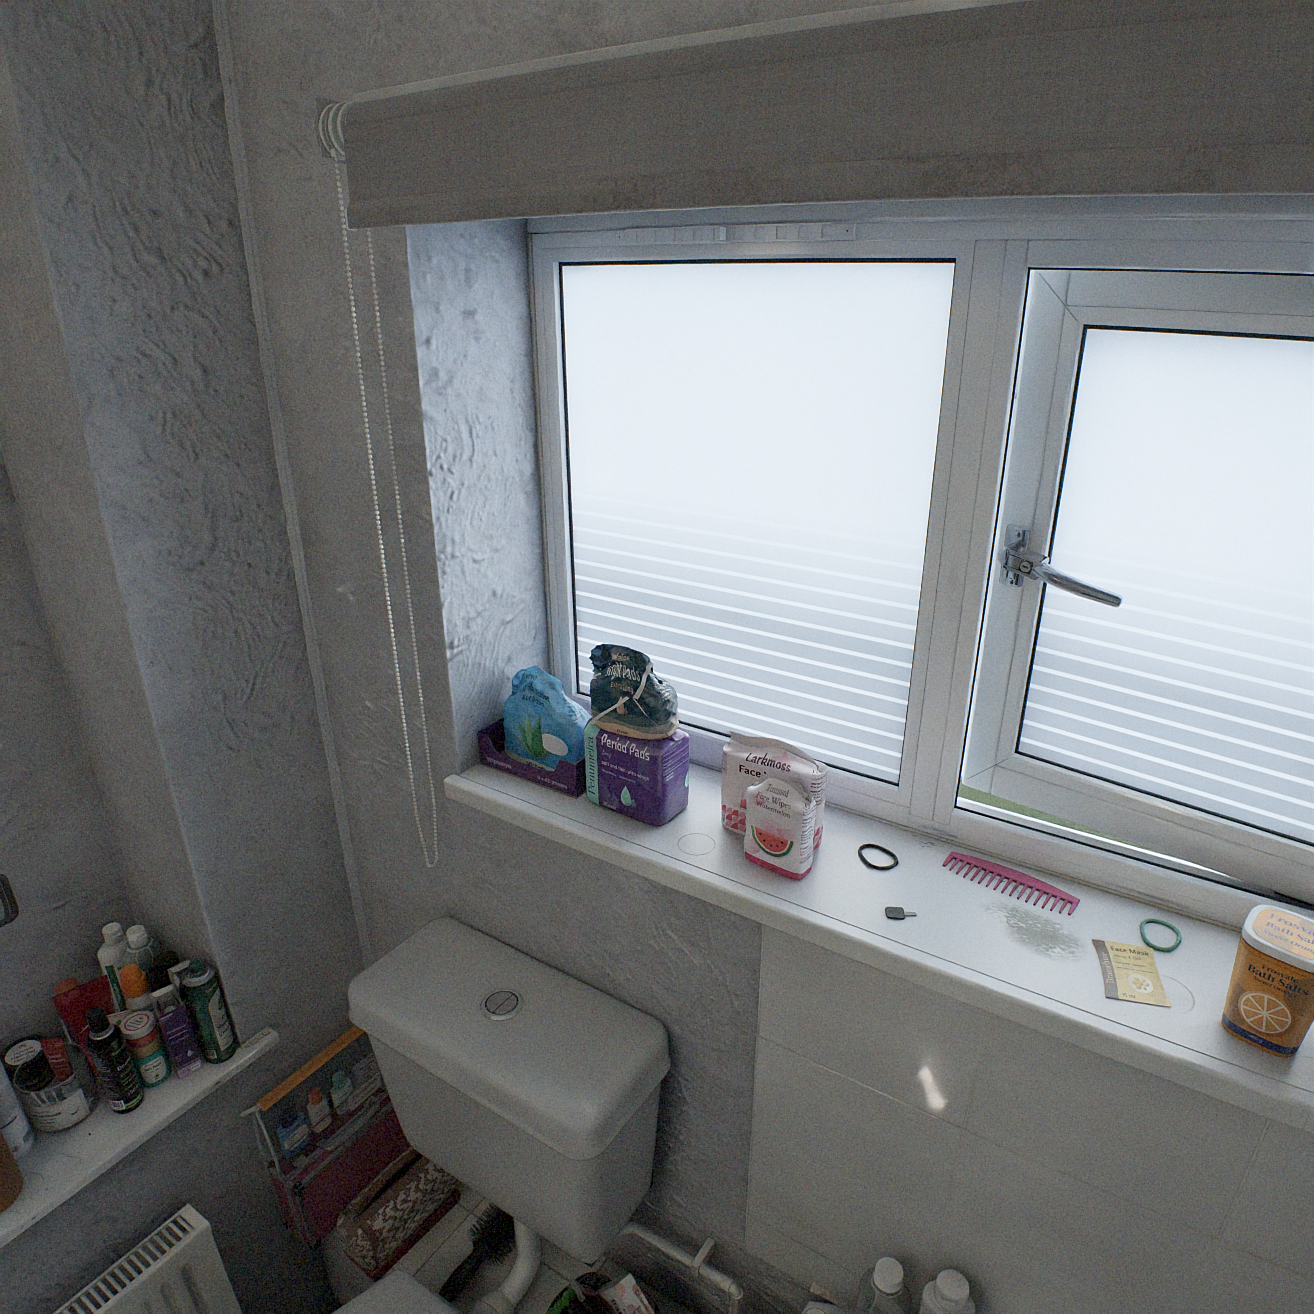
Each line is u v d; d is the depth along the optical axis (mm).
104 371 984
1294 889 909
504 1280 1364
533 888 1216
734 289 1009
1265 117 490
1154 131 522
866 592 1045
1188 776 964
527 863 1204
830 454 1013
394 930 1461
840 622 1077
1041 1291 948
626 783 1103
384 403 1061
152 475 1058
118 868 1371
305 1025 1450
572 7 766
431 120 808
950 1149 951
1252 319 789
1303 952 725
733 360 1039
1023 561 965
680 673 1238
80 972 1349
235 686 1216
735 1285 1210
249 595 1206
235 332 1107
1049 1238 918
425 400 1033
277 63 976
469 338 1068
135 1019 1253
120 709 1167
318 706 1342
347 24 906
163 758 1148
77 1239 1165
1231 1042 777
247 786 1266
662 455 1136
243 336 1117
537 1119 1036
